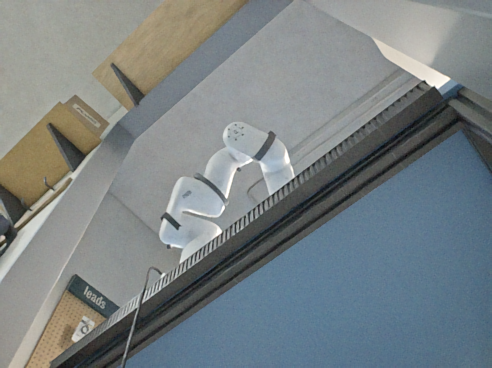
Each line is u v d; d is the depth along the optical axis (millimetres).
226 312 925
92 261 2611
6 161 2003
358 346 981
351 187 731
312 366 1012
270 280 882
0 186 2053
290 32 2678
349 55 2750
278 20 2643
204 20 1955
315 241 836
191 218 1163
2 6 2587
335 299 910
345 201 745
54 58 2739
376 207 799
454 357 1002
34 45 2699
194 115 2934
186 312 868
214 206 1179
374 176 731
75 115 1916
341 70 2796
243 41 1867
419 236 833
